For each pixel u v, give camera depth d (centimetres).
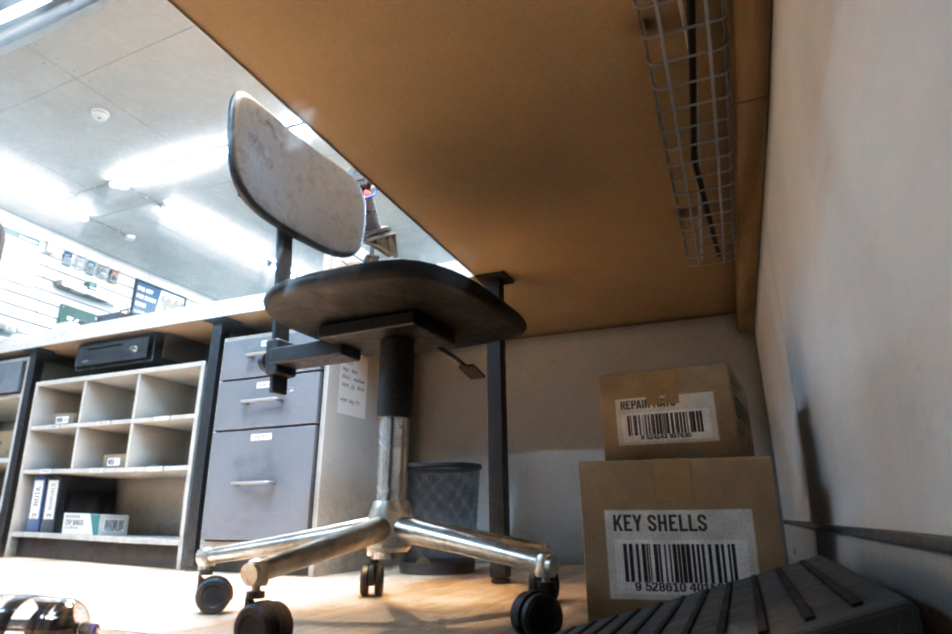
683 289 178.0
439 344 112.1
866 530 61.9
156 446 210.3
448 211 130.6
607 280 170.4
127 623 84.9
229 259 569.6
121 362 215.4
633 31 83.0
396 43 84.7
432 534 91.4
